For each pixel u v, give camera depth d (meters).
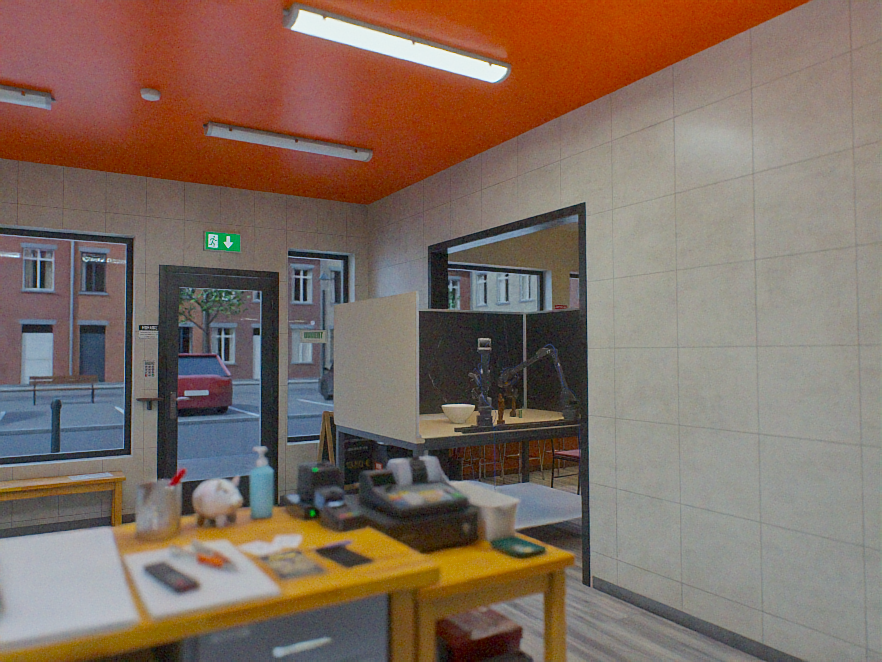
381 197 6.428
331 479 2.115
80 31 3.103
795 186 2.903
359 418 4.637
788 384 2.917
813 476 2.817
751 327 3.073
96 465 5.377
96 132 4.515
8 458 5.196
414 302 3.973
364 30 3.028
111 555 1.645
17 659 1.145
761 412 3.025
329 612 1.466
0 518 5.024
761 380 3.027
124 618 1.255
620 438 3.758
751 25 3.071
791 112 2.924
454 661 1.951
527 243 7.840
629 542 3.690
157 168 5.395
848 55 2.719
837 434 2.735
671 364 3.461
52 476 5.212
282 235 6.262
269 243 6.193
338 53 3.341
